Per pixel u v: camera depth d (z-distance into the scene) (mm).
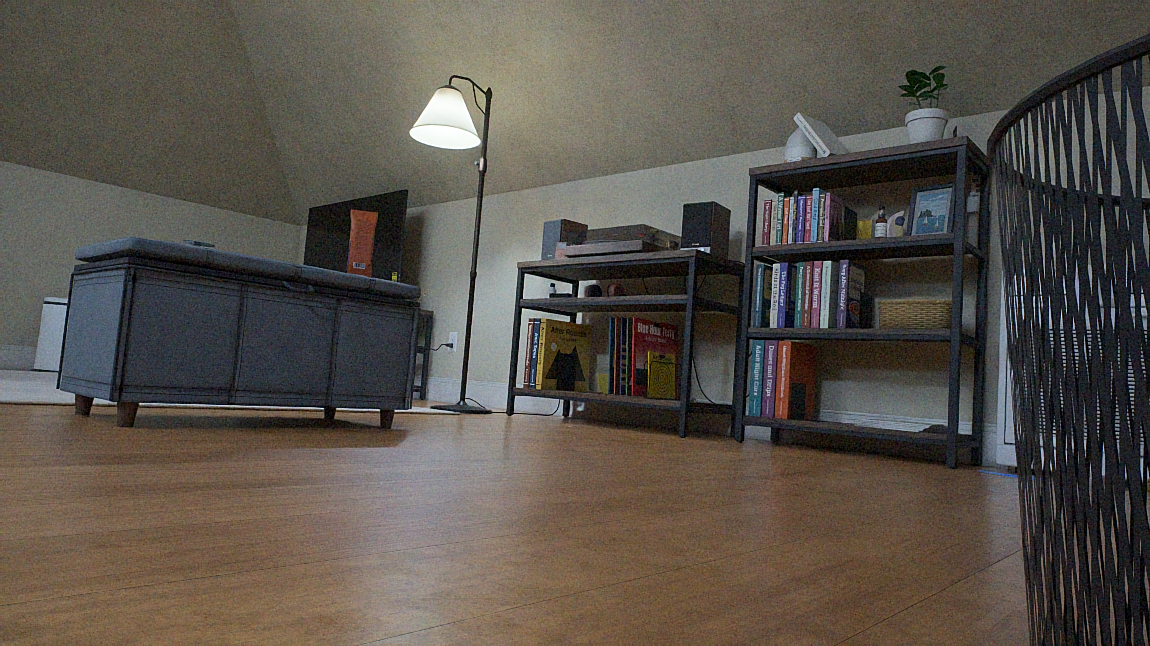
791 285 2705
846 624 587
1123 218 243
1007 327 340
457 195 4464
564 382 3411
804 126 2726
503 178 4138
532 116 3688
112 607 500
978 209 2546
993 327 2503
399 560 680
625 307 3253
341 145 4696
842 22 2614
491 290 4206
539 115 3659
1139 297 238
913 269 2695
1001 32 2388
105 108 4392
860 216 2846
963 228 2293
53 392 2533
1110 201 248
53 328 4285
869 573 771
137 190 4907
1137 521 238
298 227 5740
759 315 2734
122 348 1616
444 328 4449
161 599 524
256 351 1835
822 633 560
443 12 3493
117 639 446
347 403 2024
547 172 3924
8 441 1275
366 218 2185
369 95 4203
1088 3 2217
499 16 3346
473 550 740
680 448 2238
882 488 1571
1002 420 2274
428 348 4362
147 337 1655
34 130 4316
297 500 935
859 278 2611
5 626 453
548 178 3954
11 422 1571
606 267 3212
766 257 3090
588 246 3175
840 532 1001
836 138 2783
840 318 2536
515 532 841
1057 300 272
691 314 2771
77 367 1774
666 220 3450
